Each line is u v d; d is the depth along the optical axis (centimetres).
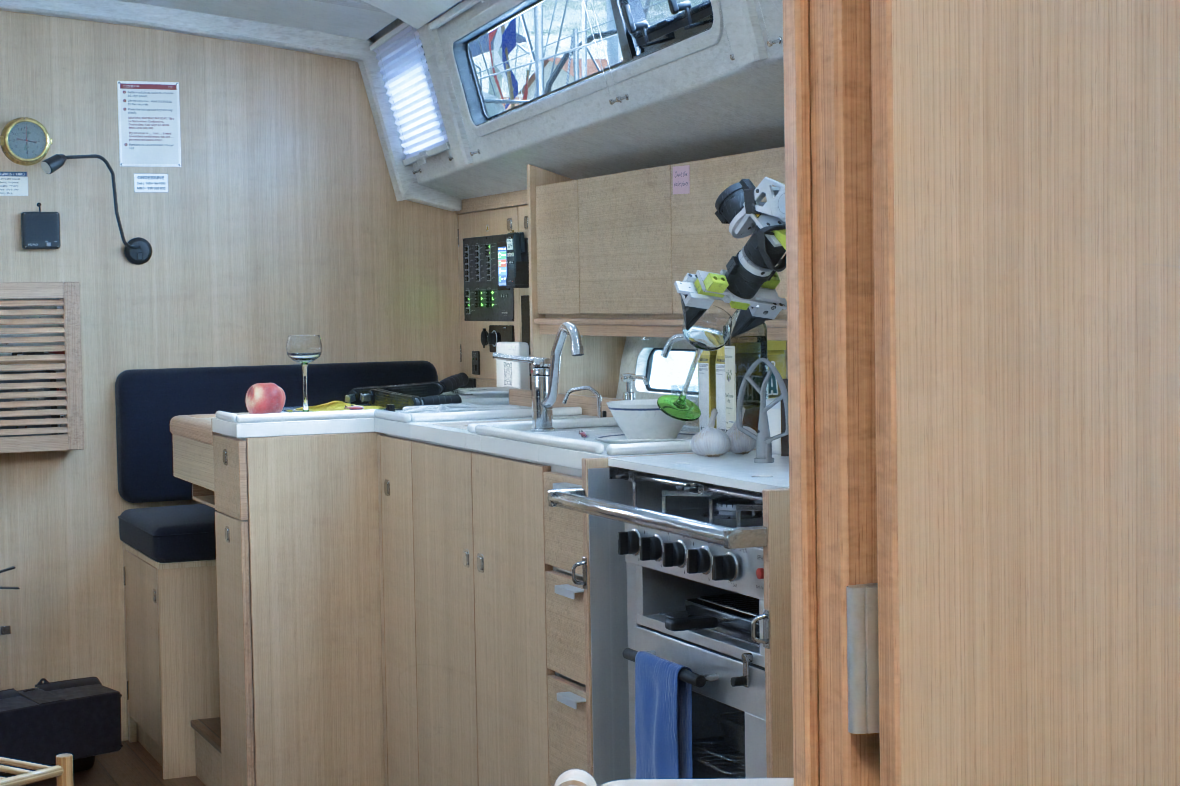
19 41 516.7
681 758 287.1
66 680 493.1
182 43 533.1
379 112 548.6
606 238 438.4
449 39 483.5
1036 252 94.3
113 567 530.9
